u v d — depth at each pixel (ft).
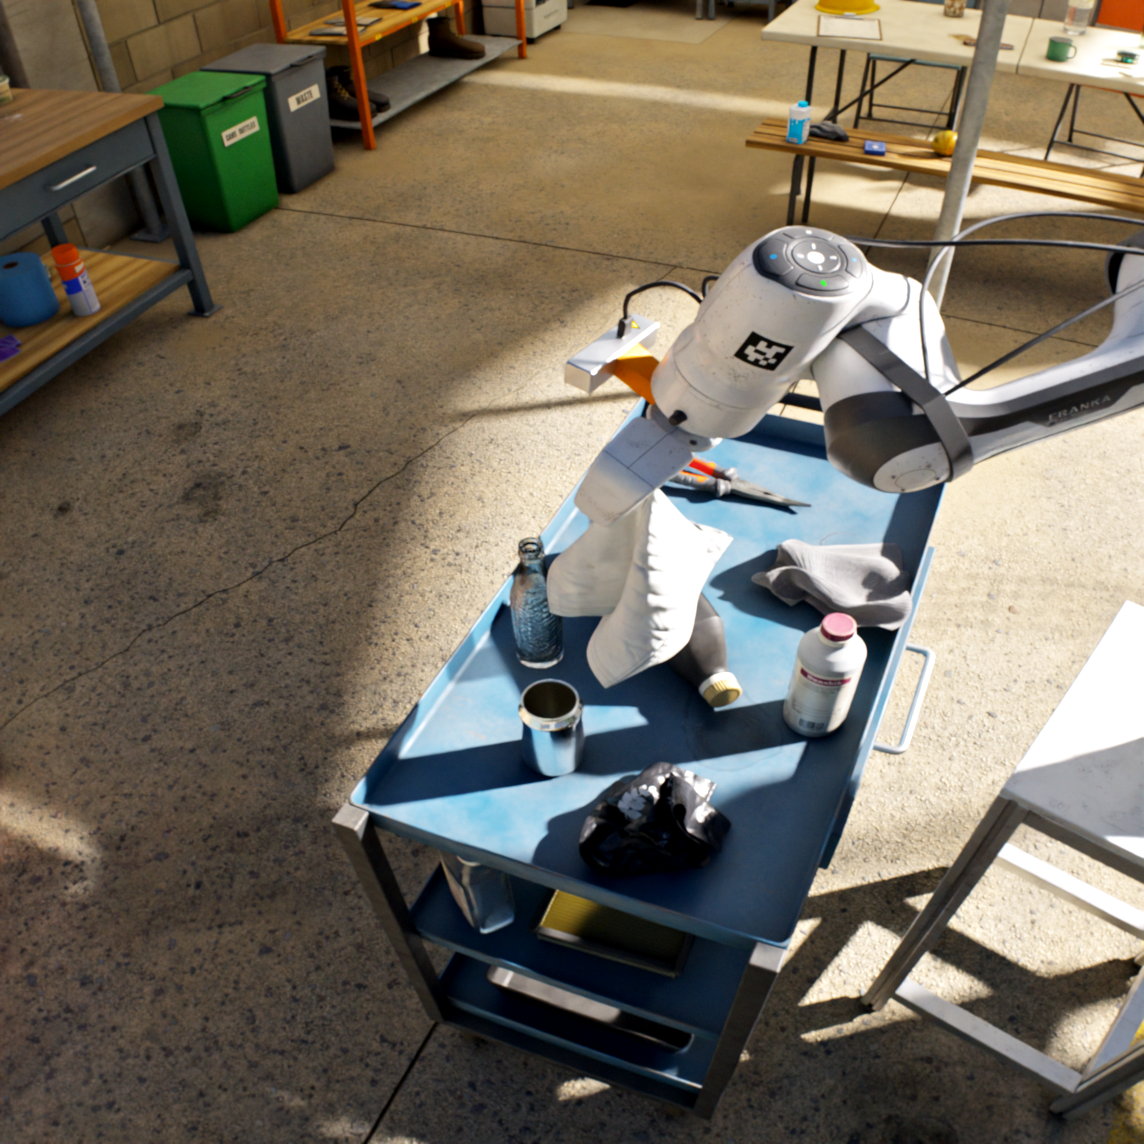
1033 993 5.668
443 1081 5.419
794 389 10.210
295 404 10.164
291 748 7.130
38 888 6.304
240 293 11.888
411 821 3.609
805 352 2.250
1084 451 9.377
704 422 2.505
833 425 2.277
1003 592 8.071
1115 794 3.611
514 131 15.461
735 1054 3.817
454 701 4.003
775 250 2.138
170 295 11.934
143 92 12.598
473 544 8.615
